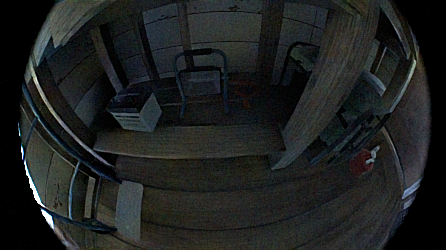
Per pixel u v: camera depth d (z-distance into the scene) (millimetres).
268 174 580
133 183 511
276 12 443
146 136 472
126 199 443
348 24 110
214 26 648
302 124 336
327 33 176
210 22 625
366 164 396
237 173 591
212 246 351
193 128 502
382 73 581
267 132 487
